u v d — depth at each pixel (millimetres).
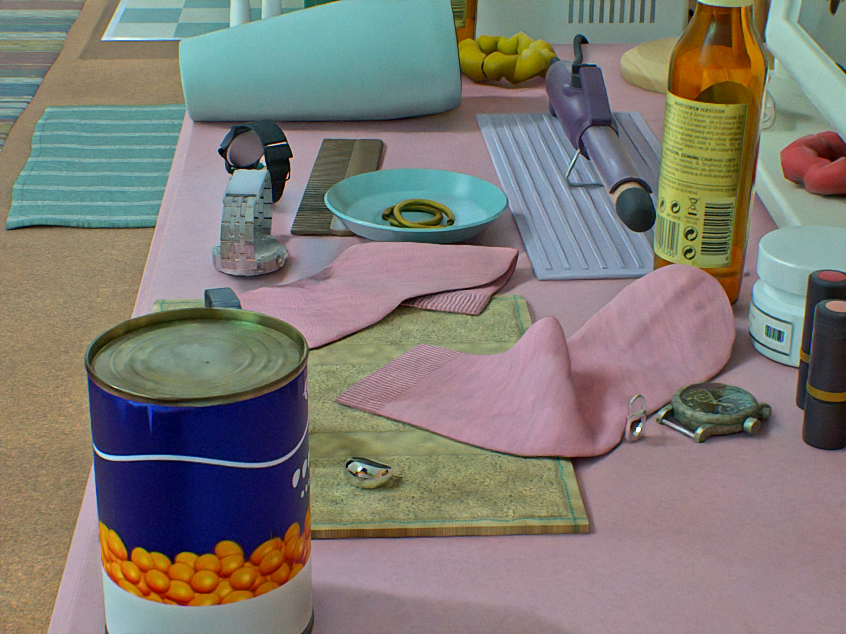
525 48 1331
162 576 570
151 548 567
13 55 4404
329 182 1073
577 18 1541
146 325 604
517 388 776
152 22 4764
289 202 1047
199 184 1077
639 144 1154
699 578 652
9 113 3921
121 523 571
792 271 812
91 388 565
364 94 1170
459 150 1148
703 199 861
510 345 842
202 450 550
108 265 3062
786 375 822
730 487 719
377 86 1166
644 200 935
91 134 3770
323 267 947
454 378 800
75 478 2329
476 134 1182
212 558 567
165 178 3496
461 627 620
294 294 894
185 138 1177
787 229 856
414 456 733
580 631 618
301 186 1076
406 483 710
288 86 1167
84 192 3409
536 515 687
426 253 933
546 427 742
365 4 1172
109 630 602
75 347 2730
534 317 885
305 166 1113
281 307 877
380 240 959
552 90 1154
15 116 3899
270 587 582
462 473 719
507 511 690
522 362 785
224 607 575
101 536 589
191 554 565
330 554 666
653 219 934
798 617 628
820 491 716
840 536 682
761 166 1030
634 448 751
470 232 959
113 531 576
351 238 990
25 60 4358
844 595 642
